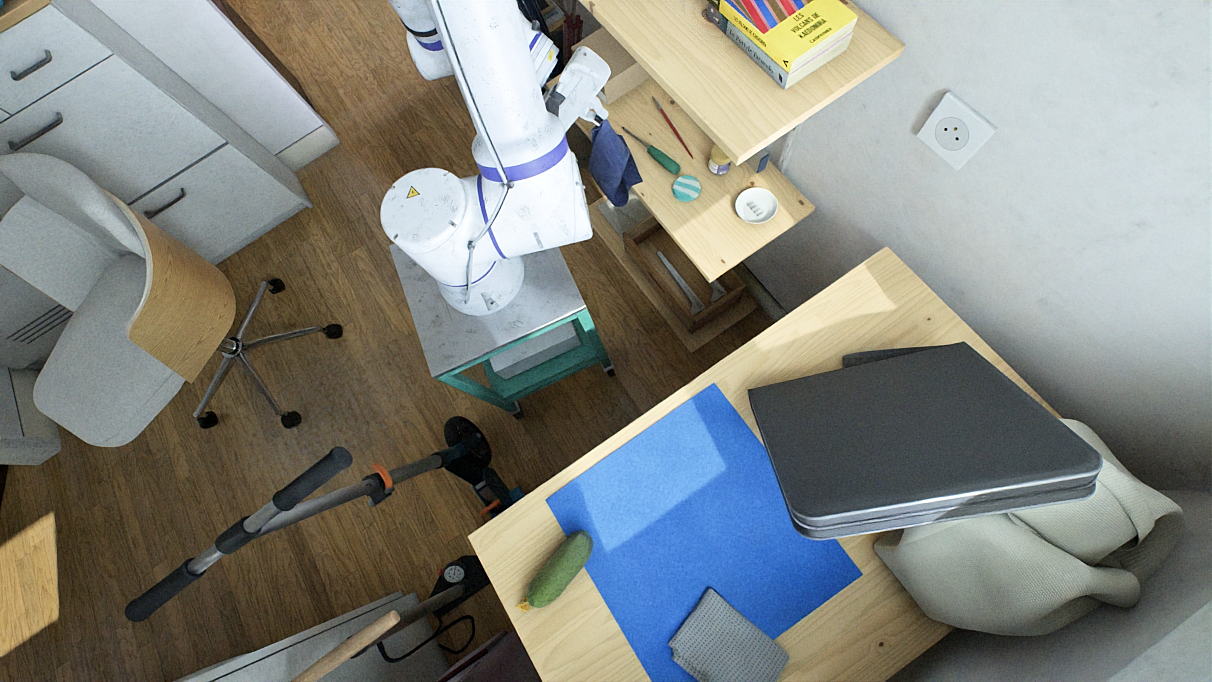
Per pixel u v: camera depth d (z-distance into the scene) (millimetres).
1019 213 660
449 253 822
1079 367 719
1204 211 490
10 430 1714
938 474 545
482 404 1647
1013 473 518
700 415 810
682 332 1604
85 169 1422
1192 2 415
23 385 1832
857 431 635
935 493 529
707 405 813
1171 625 517
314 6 2323
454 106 2031
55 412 1295
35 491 1787
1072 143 556
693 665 699
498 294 1002
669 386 1577
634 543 768
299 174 2042
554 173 758
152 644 1570
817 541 734
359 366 1750
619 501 789
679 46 695
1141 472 734
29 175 1095
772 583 727
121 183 1504
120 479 1753
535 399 1626
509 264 1000
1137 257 567
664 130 1131
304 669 1000
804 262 1224
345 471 1646
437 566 1517
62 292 1372
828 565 723
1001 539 576
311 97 2158
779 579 727
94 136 1371
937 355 703
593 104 942
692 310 1597
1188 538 608
